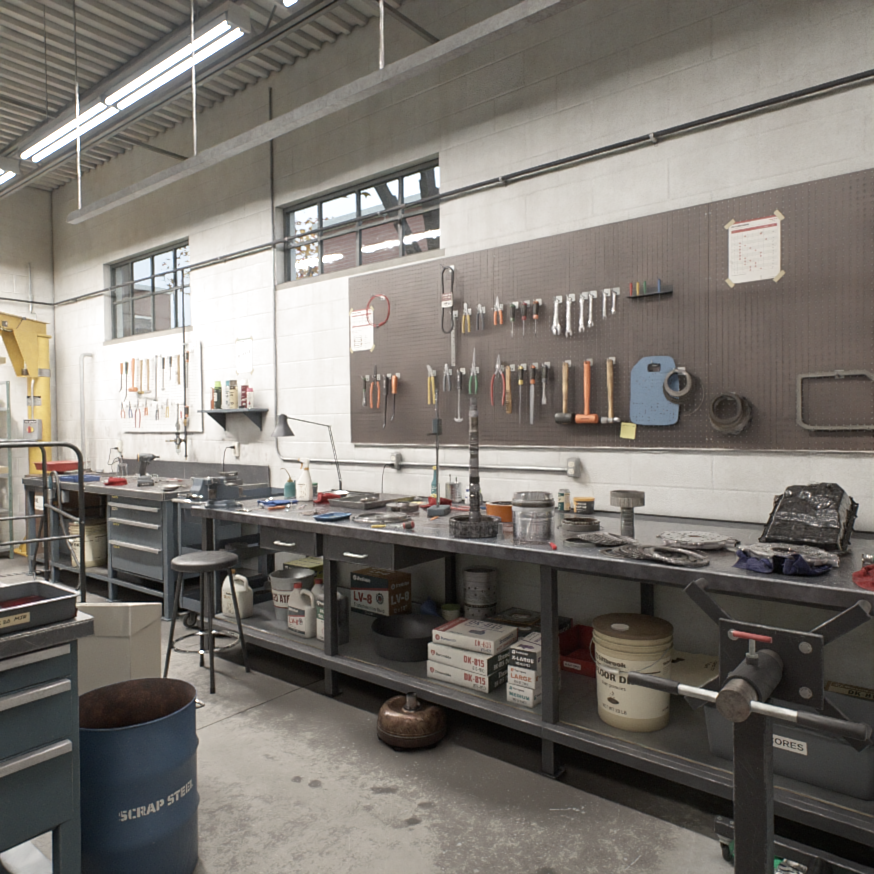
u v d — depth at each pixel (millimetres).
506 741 2843
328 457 4899
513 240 3873
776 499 2777
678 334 3272
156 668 2803
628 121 3430
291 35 4685
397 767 2640
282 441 5229
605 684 2545
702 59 3197
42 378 7292
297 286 5075
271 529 3555
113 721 2178
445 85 4158
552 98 3697
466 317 4068
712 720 2287
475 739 2864
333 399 4852
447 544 2793
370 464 4632
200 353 5913
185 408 5922
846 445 2842
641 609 3347
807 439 2933
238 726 3017
